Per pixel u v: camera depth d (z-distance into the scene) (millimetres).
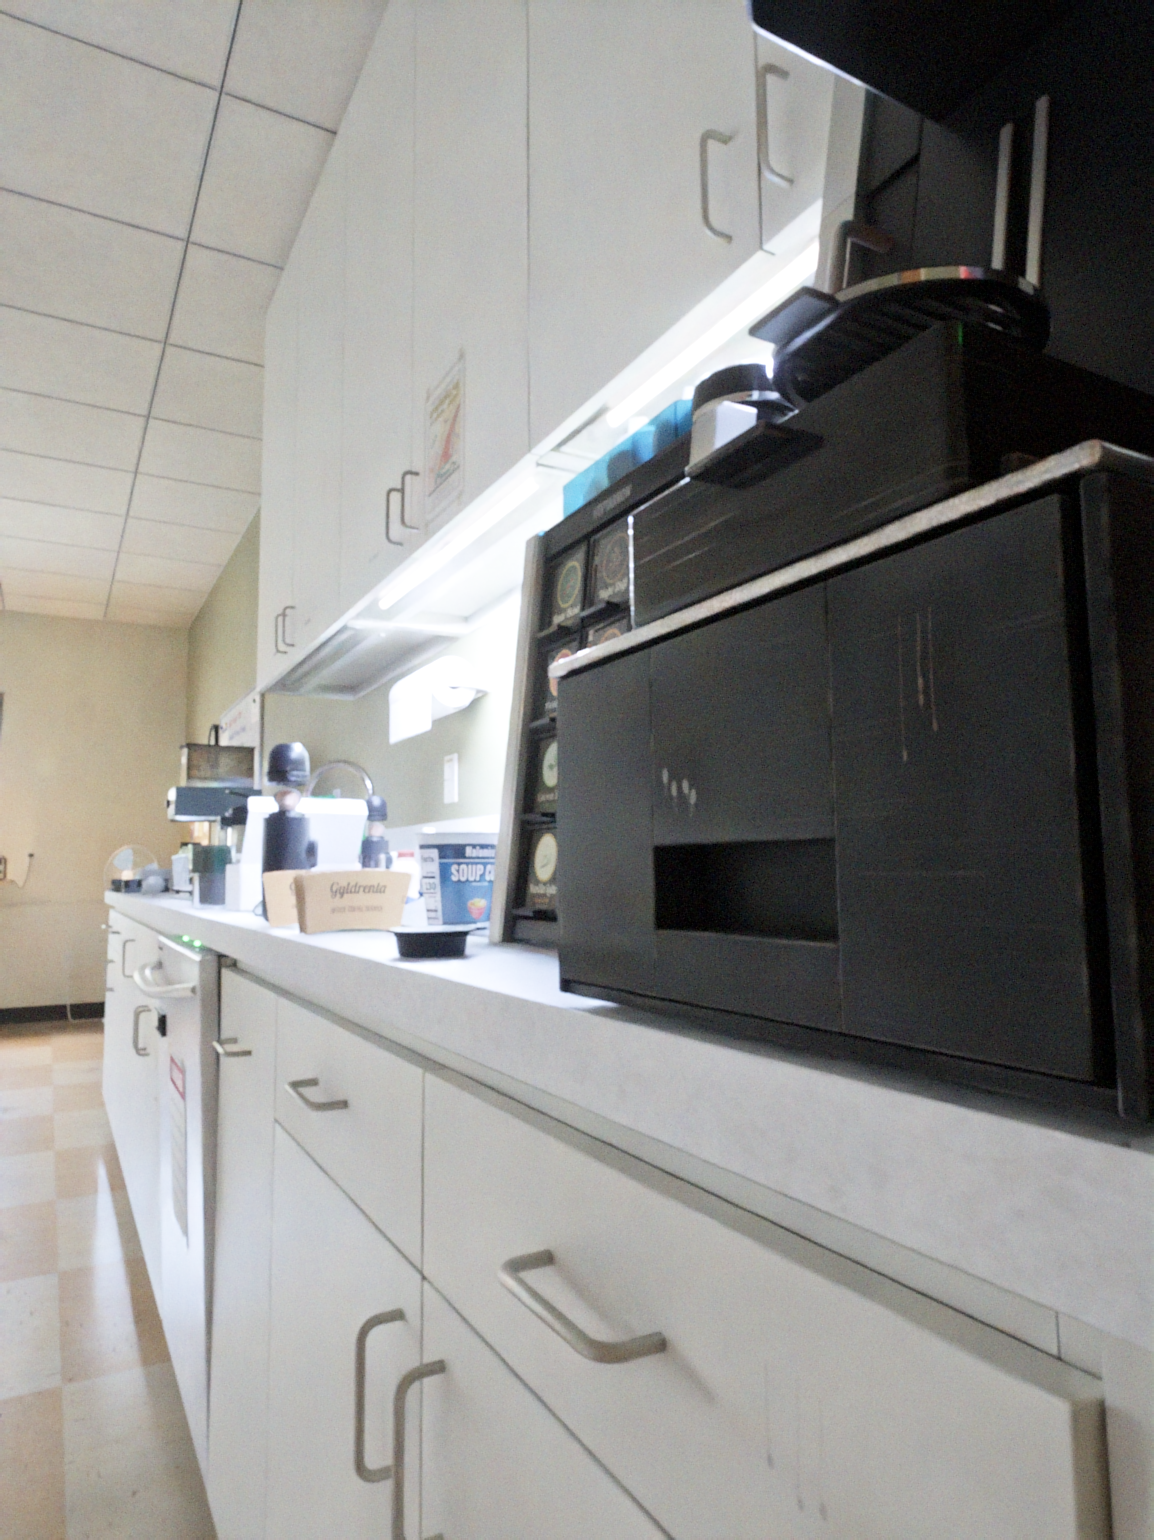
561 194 1245
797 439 316
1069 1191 225
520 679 905
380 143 2007
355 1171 789
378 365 1952
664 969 369
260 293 3037
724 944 337
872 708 280
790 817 309
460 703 2128
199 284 2988
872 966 276
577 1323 462
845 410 297
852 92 548
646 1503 405
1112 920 218
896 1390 291
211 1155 1395
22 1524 1456
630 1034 395
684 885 384
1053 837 228
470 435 1491
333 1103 811
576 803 436
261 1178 1112
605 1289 440
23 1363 1938
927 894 260
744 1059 331
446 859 942
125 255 2845
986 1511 263
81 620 6846
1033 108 432
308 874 981
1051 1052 226
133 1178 2519
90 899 6711
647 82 1067
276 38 2111
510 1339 525
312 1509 862
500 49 1448
